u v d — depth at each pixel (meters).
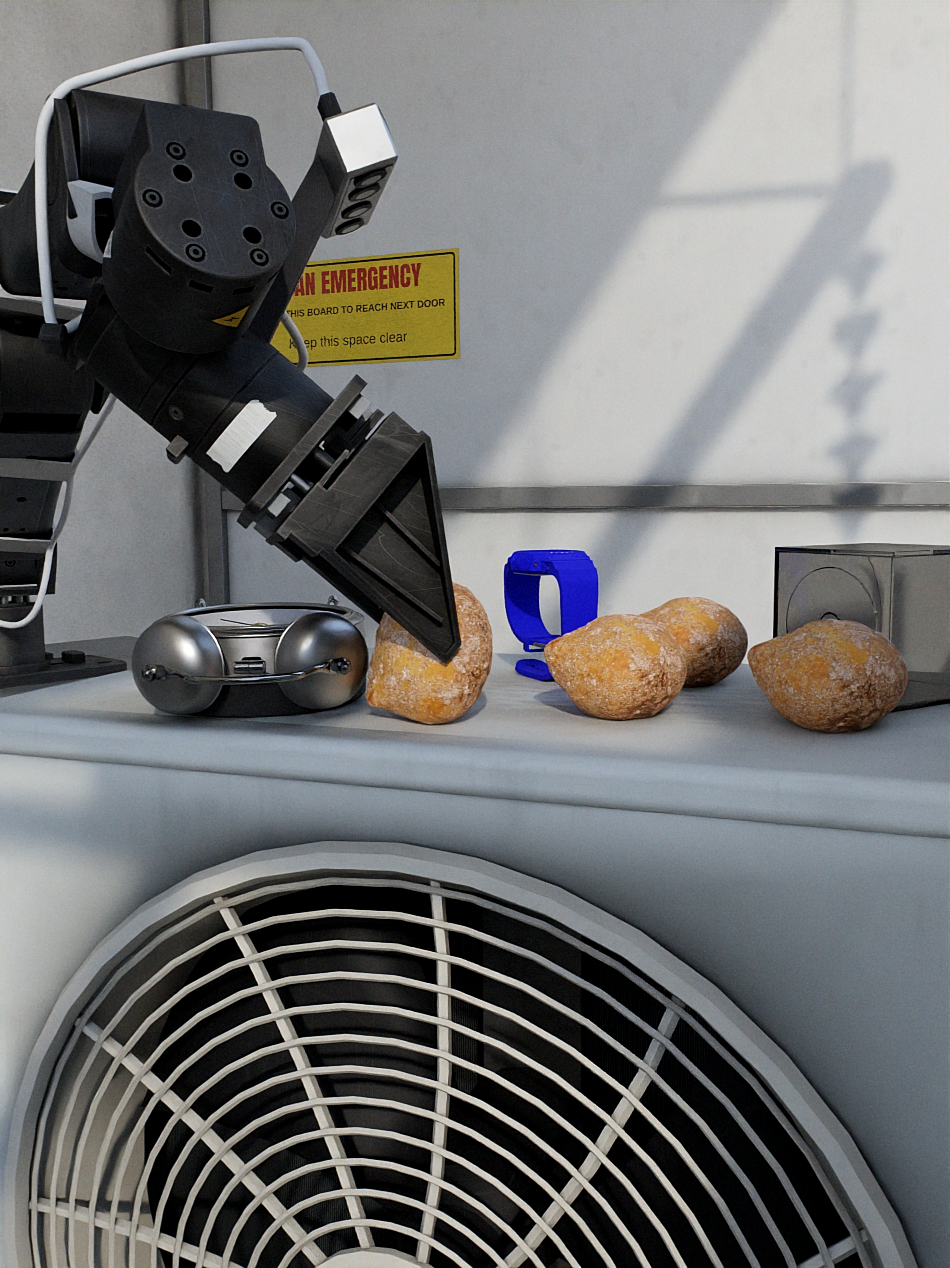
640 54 1.685
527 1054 0.677
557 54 1.729
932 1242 0.436
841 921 0.435
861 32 1.577
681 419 1.724
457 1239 0.573
